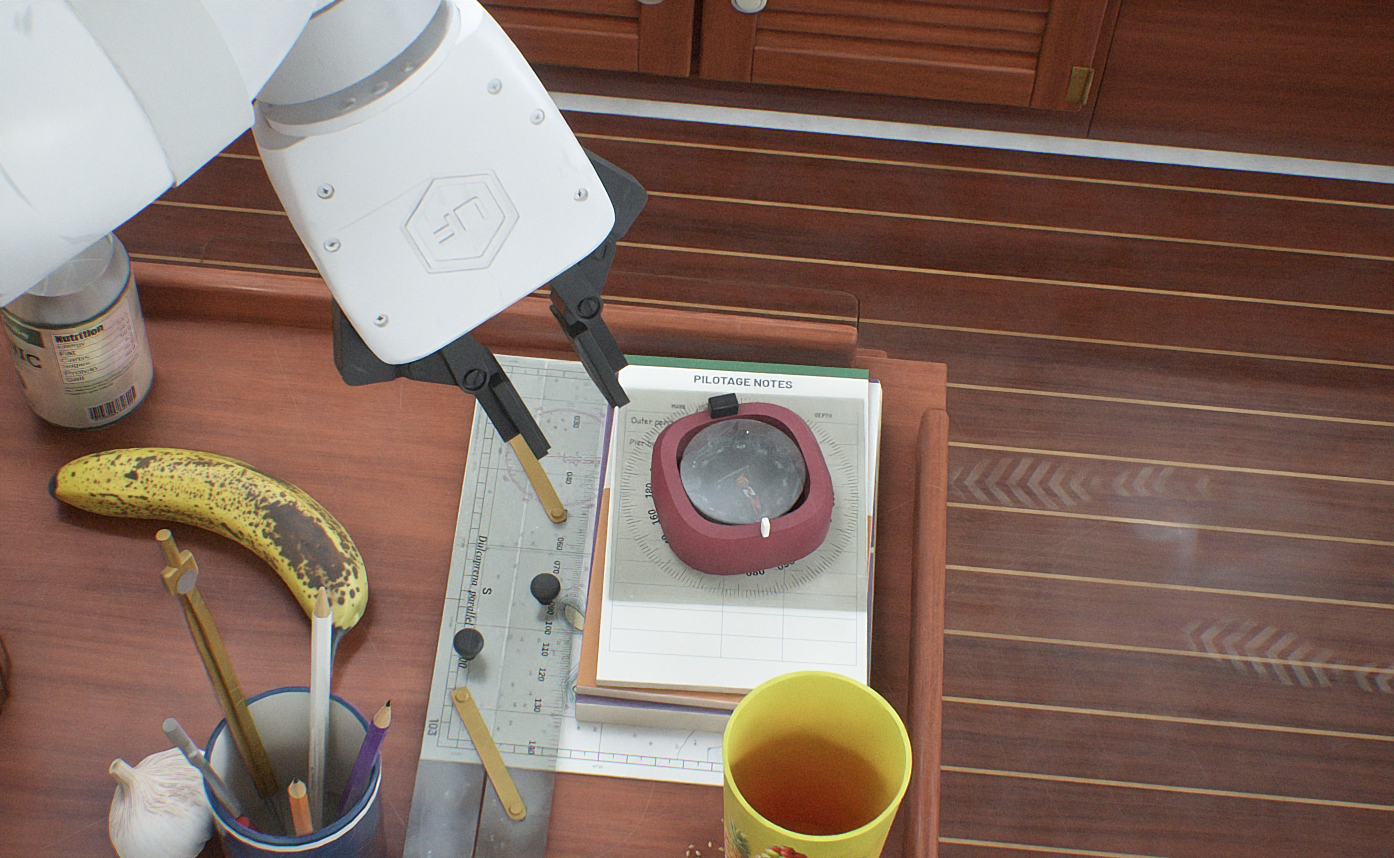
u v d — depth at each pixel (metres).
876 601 1.272
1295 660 2.125
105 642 1.239
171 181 0.692
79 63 0.655
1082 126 2.432
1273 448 2.248
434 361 0.927
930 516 1.267
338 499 1.292
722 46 2.356
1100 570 2.167
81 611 1.248
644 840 1.192
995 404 2.262
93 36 0.657
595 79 2.430
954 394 2.266
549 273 0.903
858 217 2.378
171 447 1.306
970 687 2.096
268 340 1.347
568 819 1.196
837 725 1.127
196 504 1.252
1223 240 2.382
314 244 0.869
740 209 2.377
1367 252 2.382
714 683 1.203
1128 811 2.038
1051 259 2.360
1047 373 2.284
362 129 0.851
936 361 2.286
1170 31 2.320
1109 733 2.077
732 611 1.226
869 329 2.303
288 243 2.330
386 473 1.303
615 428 1.284
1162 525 2.196
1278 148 2.436
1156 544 2.185
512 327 1.339
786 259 2.345
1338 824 2.040
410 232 0.875
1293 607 2.155
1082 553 2.176
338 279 0.877
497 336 1.346
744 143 2.424
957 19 2.311
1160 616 2.144
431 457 1.309
